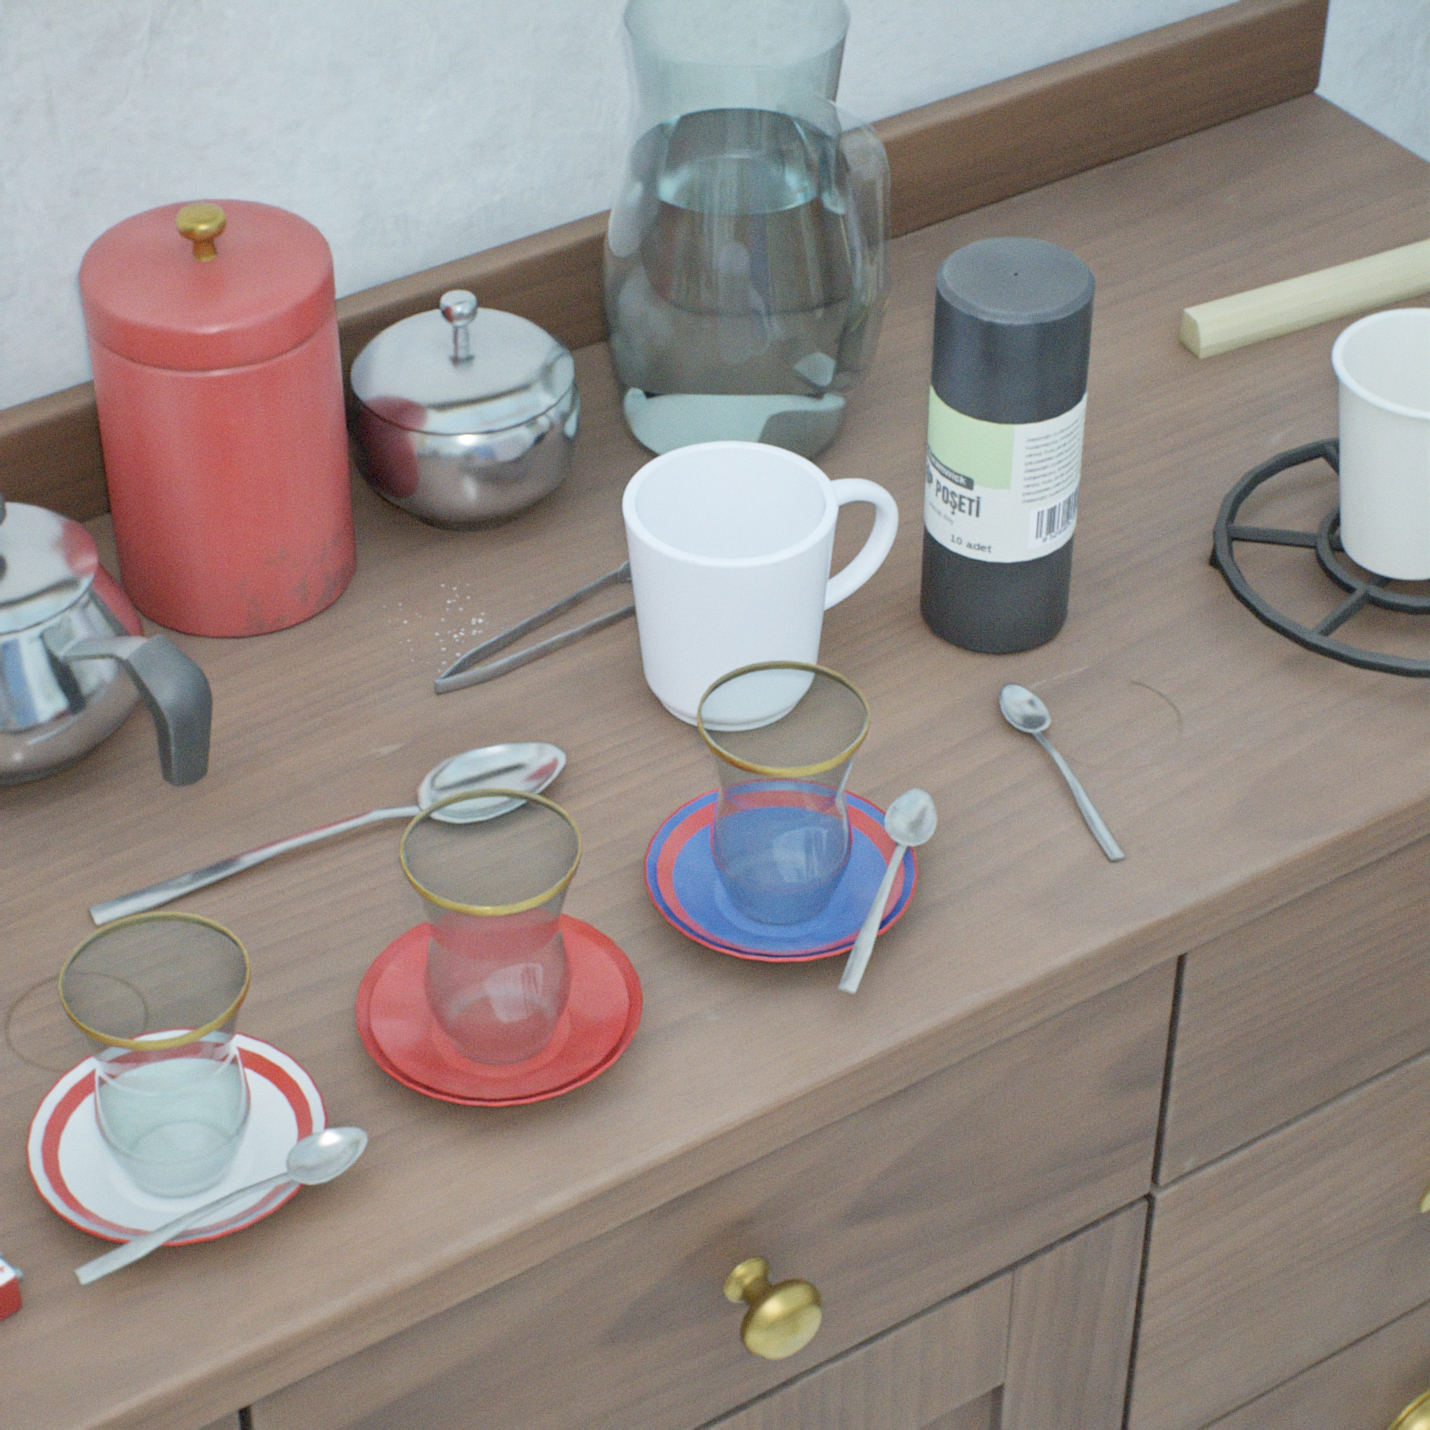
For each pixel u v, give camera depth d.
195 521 1.357
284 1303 1.116
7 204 1.383
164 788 1.320
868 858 1.275
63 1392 1.086
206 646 1.391
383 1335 1.134
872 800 1.315
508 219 1.537
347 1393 1.162
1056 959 1.246
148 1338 1.104
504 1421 1.223
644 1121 1.181
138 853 1.291
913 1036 1.216
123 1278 1.124
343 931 1.257
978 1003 1.229
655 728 1.350
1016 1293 1.375
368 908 1.266
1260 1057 1.383
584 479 1.484
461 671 1.375
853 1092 1.211
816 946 1.234
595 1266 1.203
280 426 1.339
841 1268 1.293
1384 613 1.409
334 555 1.401
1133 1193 1.384
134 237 1.347
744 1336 1.236
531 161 1.526
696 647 1.314
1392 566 1.389
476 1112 1.184
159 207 1.368
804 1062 1.203
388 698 1.364
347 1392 1.162
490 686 1.371
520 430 1.410
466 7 1.460
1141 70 1.674
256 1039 1.188
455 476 1.411
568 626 1.402
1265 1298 1.497
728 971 1.240
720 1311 1.262
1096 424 1.518
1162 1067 1.345
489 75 1.486
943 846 1.294
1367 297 1.588
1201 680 1.374
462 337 1.422
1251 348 1.567
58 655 1.284
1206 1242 1.440
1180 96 1.700
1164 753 1.338
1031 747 1.341
